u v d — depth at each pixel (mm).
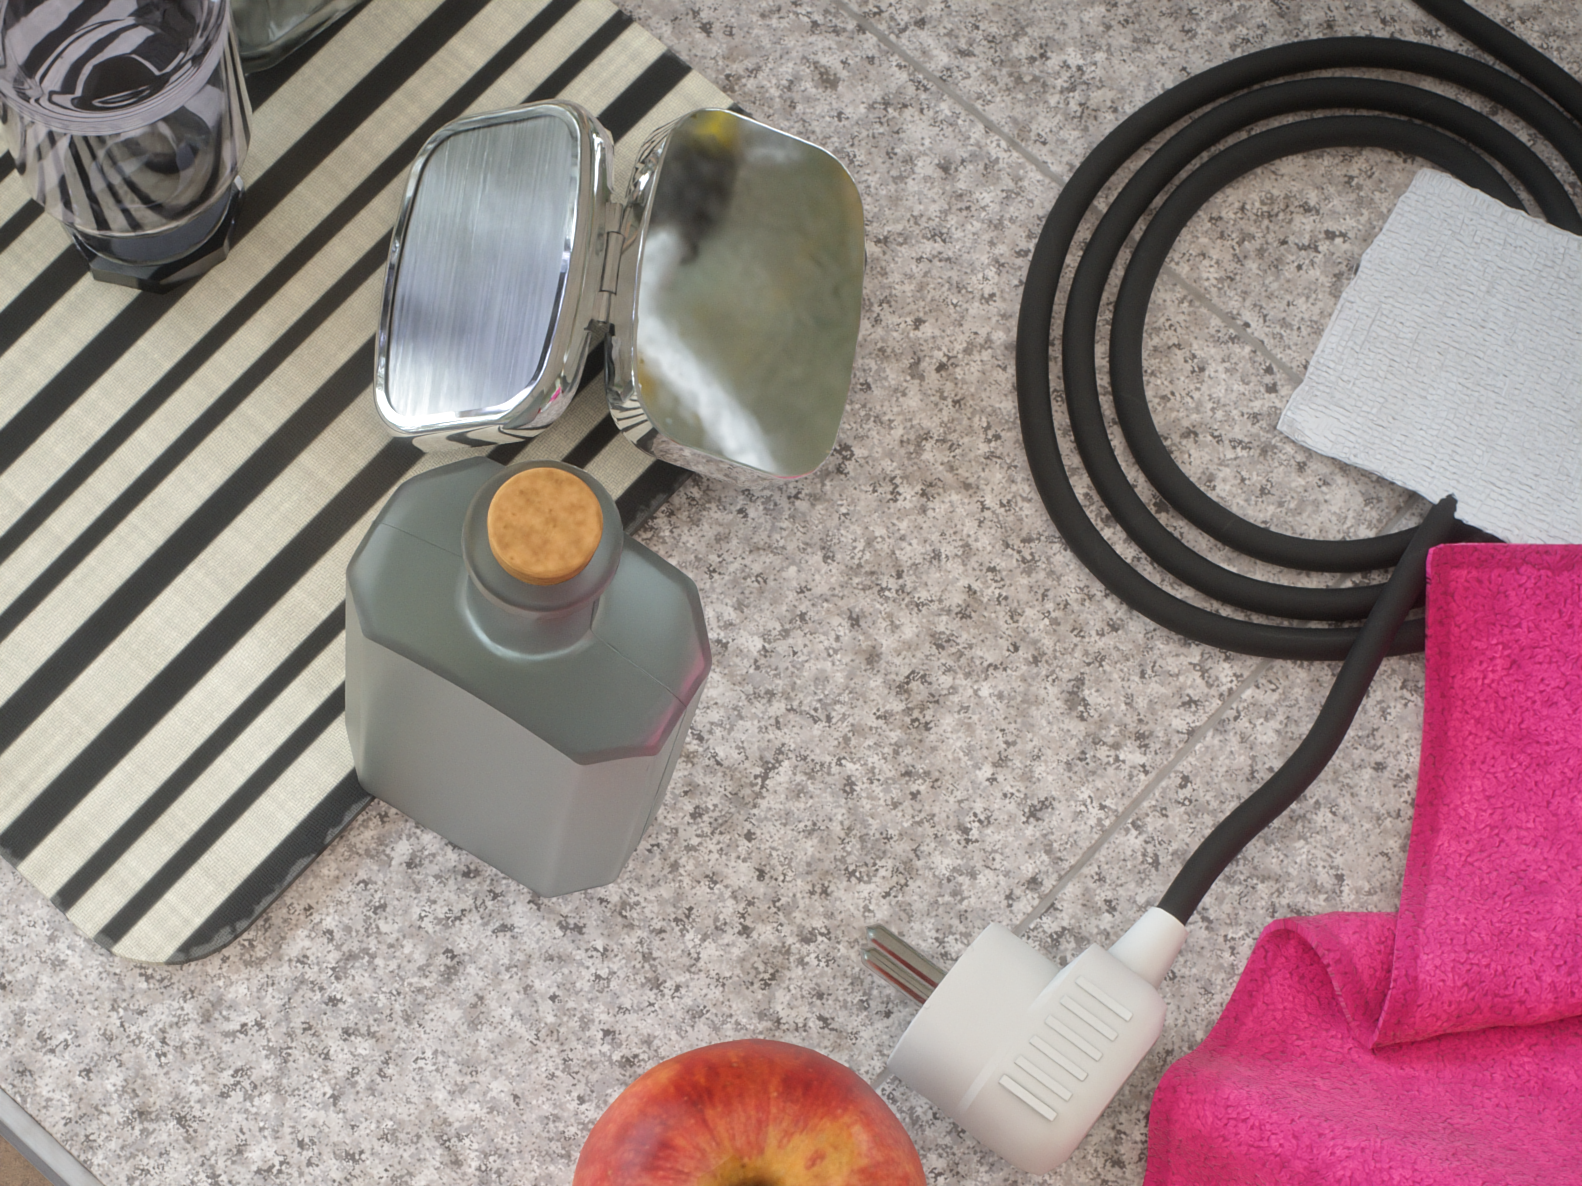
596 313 823
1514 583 830
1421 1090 809
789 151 840
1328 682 842
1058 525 846
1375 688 842
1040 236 861
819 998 828
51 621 844
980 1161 820
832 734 841
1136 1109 822
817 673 844
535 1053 825
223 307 860
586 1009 828
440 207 849
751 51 877
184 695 840
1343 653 838
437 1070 825
